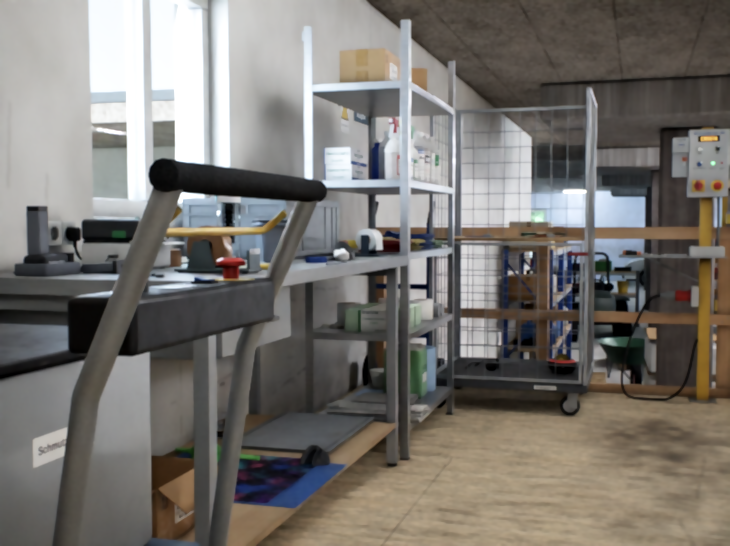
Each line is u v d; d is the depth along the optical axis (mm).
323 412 4166
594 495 3380
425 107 4445
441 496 3363
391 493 3400
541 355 5586
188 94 3788
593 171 5164
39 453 1136
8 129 2485
